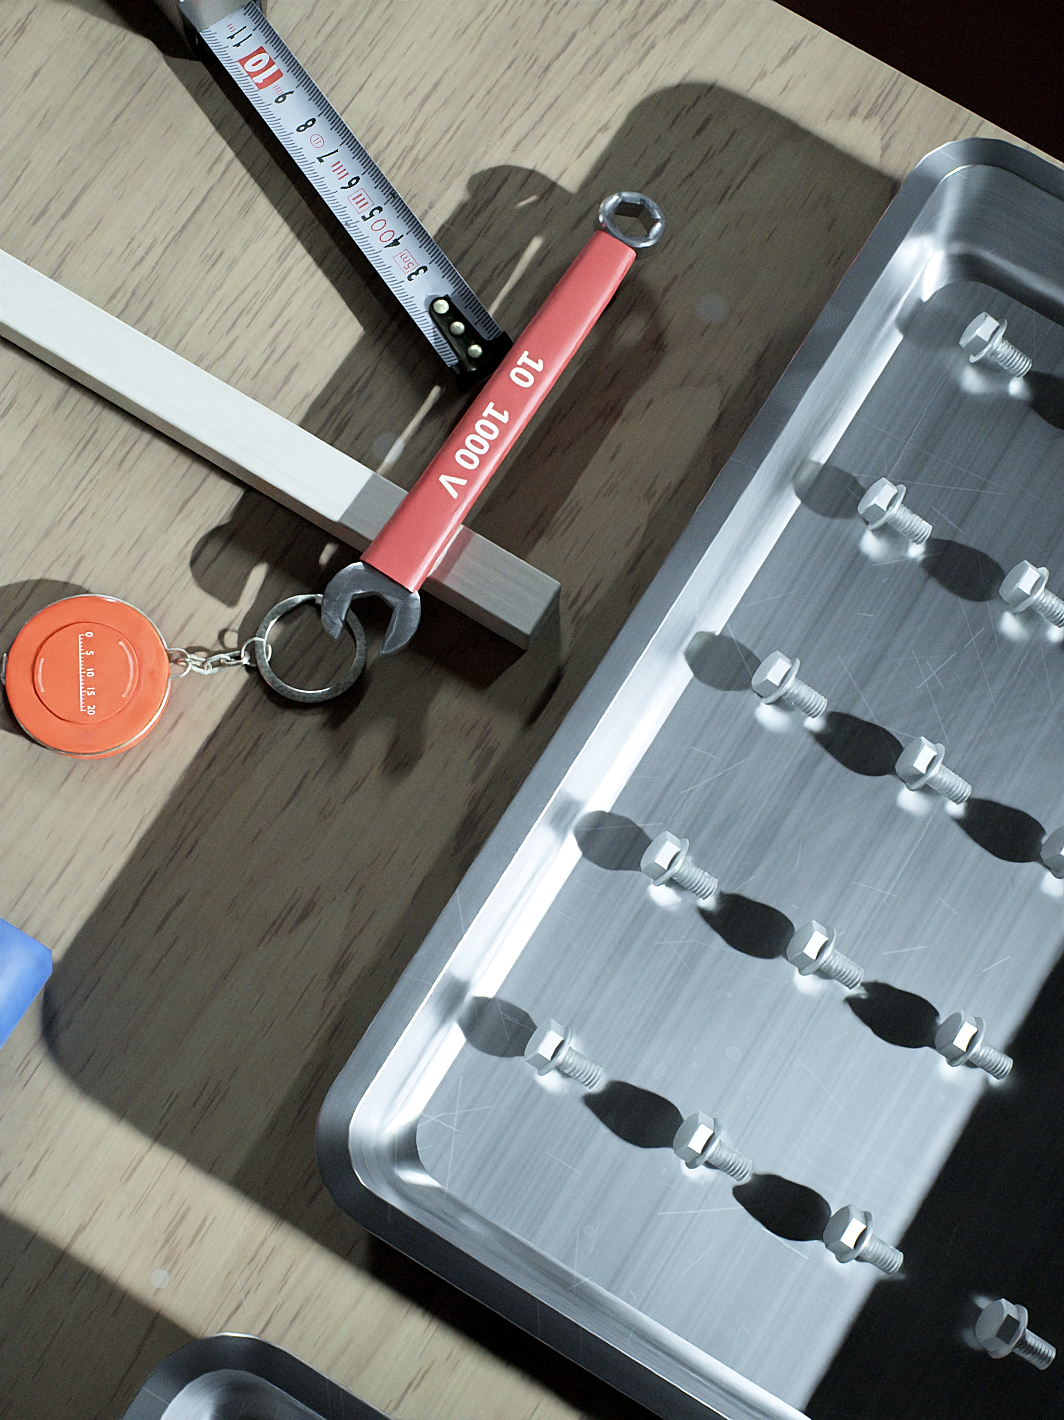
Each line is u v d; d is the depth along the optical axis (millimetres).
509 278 611
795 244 615
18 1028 561
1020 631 589
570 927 568
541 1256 548
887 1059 562
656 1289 548
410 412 602
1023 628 589
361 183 609
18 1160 554
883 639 587
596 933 568
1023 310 610
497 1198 552
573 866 572
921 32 795
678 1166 555
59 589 588
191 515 594
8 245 611
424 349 606
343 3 630
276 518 594
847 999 565
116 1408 540
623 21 630
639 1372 506
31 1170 553
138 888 570
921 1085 560
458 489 575
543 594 576
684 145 622
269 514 594
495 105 623
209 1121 557
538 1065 550
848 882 572
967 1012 565
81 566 590
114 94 622
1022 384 605
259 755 579
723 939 568
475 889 531
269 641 586
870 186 620
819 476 598
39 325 590
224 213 614
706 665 585
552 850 568
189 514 594
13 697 572
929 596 590
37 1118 556
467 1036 561
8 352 603
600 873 571
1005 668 586
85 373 589
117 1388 541
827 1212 553
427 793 577
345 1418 503
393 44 627
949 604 590
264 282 610
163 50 625
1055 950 569
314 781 578
